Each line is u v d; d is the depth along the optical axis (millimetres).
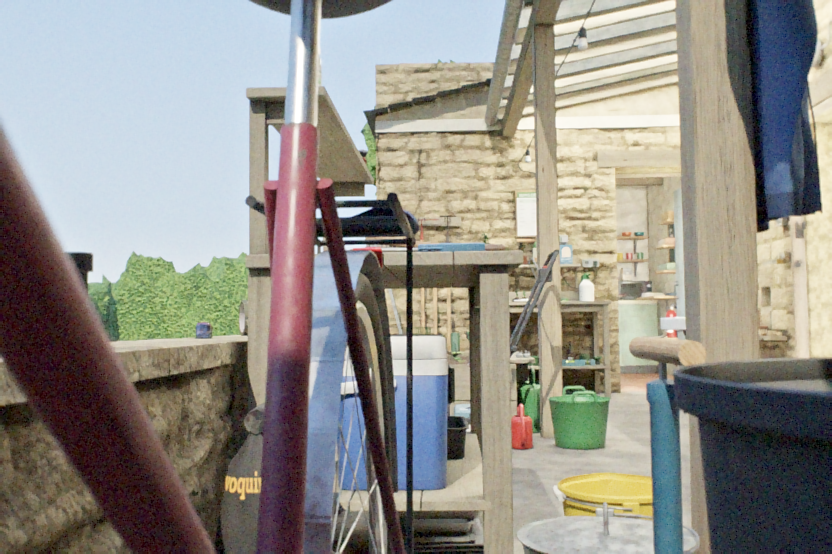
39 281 188
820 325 6006
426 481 1789
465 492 1764
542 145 4511
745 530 383
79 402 218
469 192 7306
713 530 429
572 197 7265
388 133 7352
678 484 954
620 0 5182
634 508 1745
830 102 5454
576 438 4007
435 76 7372
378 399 1113
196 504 1474
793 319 6069
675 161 7216
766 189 1577
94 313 216
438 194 7294
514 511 2714
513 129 7029
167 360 1278
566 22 5264
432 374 1797
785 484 351
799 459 343
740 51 1639
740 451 383
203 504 1514
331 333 650
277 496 491
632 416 5384
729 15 1645
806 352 5984
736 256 1614
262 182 1751
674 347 880
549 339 4446
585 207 7236
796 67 1506
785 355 6201
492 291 1708
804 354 5983
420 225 7253
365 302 929
